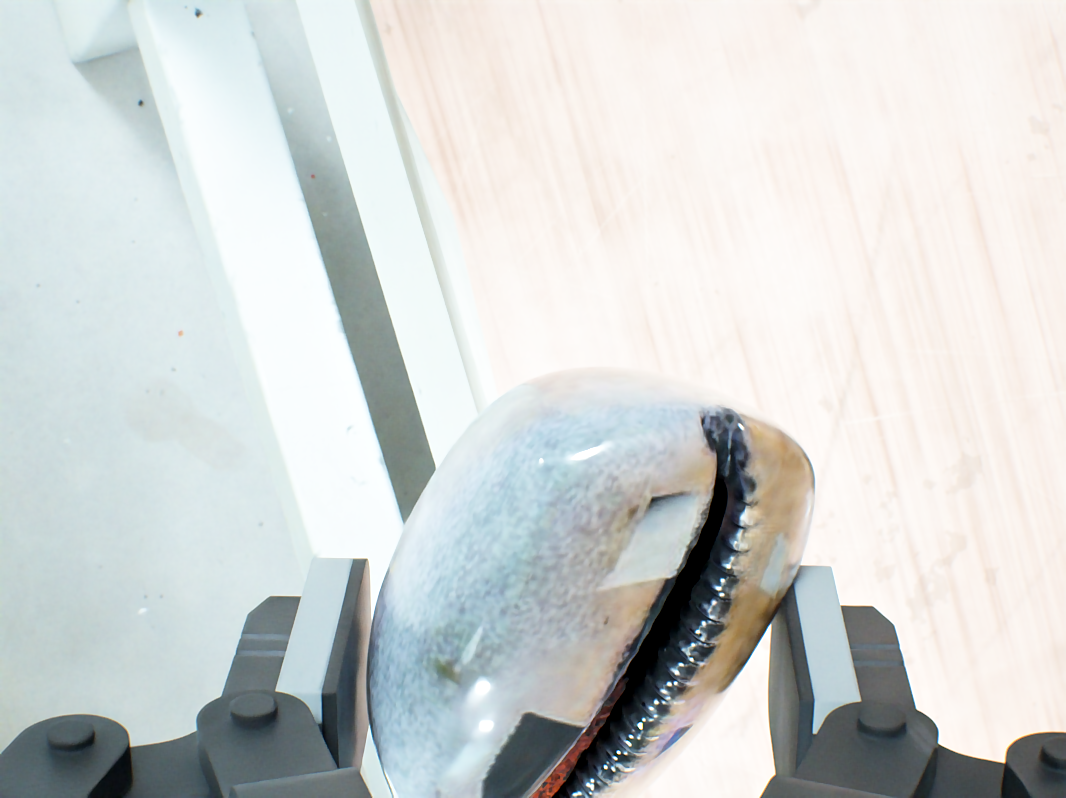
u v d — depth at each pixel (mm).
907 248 466
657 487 235
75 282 1227
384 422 1278
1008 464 476
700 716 259
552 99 444
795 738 239
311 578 263
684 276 454
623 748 255
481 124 441
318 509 910
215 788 220
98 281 1231
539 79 444
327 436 909
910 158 465
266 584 1266
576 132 446
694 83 452
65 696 1241
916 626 473
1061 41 473
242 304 897
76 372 1231
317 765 221
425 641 244
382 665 251
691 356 456
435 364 489
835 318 463
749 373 459
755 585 249
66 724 225
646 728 253
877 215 464
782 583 255
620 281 451
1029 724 481
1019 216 473
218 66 888
